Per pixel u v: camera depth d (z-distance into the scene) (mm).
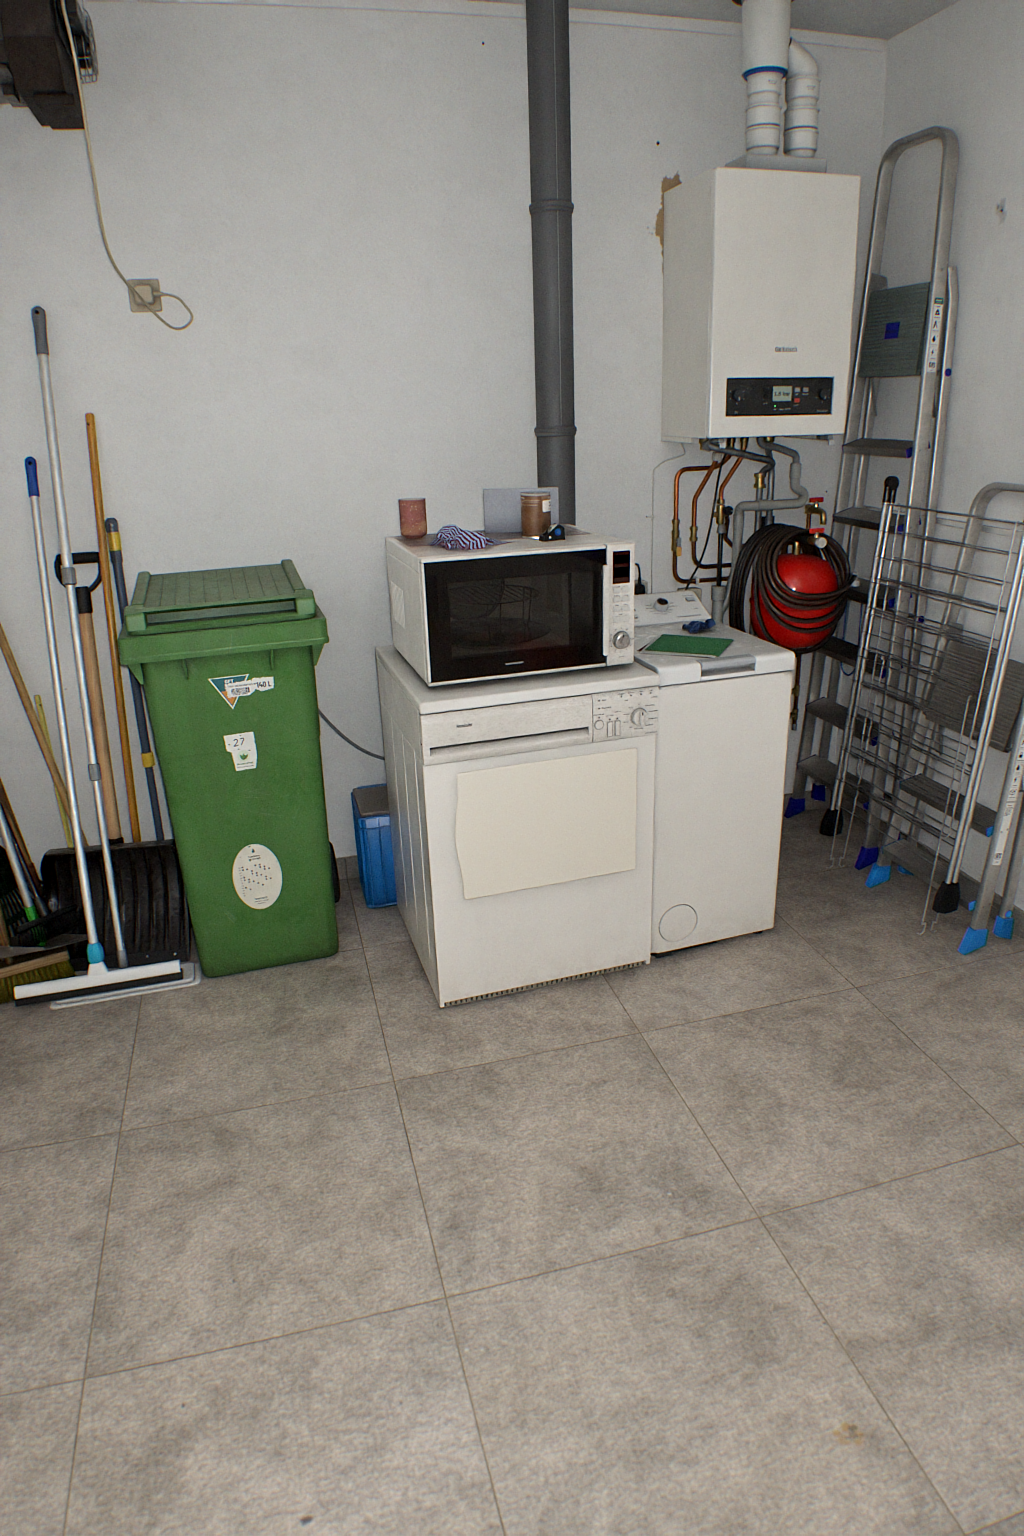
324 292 2583
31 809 2845
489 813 2267
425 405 2756
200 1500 1332
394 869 2911
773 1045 2300
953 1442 1375
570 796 2320
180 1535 1285
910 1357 1513
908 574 2849
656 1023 2400
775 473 3114
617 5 2477
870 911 2883
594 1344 1566
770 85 2449
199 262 2477
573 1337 1580
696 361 2671
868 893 2988
